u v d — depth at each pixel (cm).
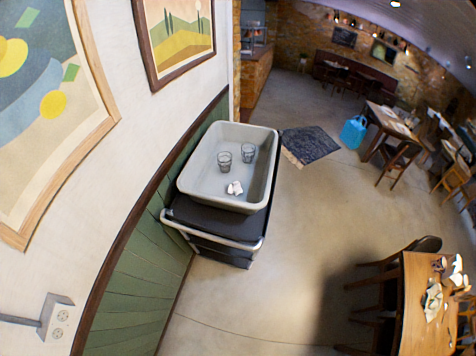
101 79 29.9
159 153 69.7
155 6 33.9
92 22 20.1
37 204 20.3
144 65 44.3
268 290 124.6
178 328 102.7
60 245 28.1
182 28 52.2
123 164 50.2
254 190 84.3
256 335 100.5
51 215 25.6
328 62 358.9
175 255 104.2
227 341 97.7
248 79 255.4
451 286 35.3
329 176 199.9
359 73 338.9
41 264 21.2
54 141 23.5
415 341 26.9
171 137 75.7
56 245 26.8
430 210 155.6
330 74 409.2
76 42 18.9
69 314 23.3
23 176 16.9
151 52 42.4
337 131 264.1
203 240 103.9
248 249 58.6
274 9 325.1
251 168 93.2
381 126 157.1
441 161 235.0
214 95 111.3
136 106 48.7
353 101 364.6
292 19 351.8
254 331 102.8
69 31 15.7
